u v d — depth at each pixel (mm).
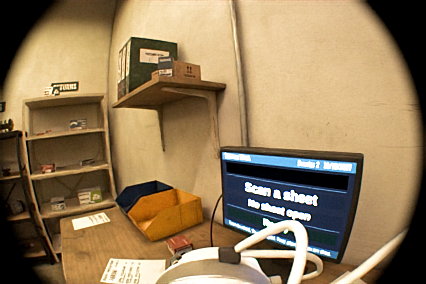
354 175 296
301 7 448
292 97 552
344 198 314
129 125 1624
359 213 410
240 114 681
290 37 510
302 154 385
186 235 765
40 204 1599
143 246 668
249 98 676
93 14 1842
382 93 332
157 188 1207
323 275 407
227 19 685
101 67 2100
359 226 407
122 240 698
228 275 74
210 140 857
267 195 463
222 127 794
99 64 2073
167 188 1029
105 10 1950
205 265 84
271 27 551
